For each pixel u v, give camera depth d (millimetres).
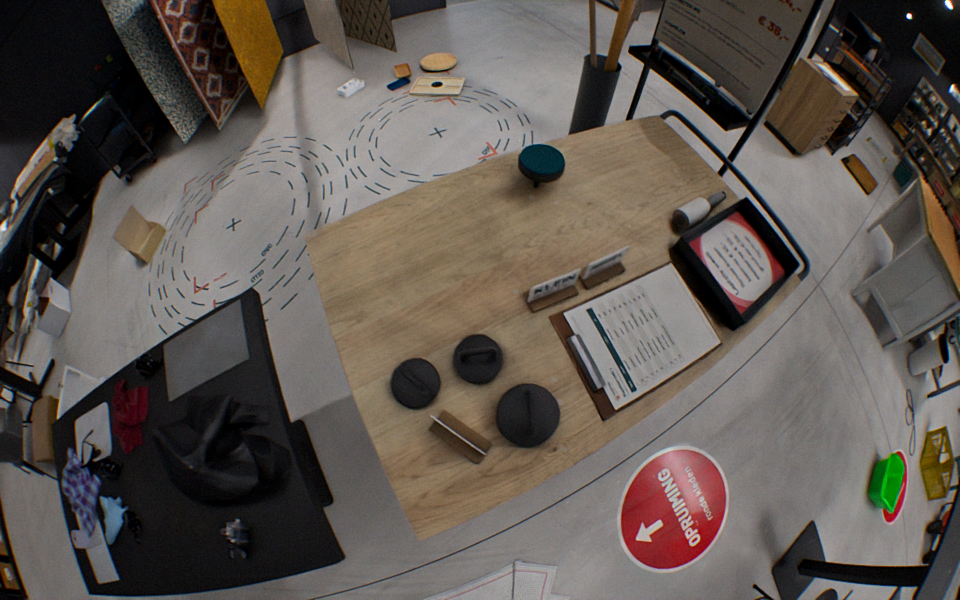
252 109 2391
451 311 685
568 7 3225
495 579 1122
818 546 988
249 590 1021
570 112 2207
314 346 1526
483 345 632
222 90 2025
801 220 1885
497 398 617
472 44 2667
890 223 1608
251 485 561
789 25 561
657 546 1148
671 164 867
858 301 1610
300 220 1828
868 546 878
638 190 819
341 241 755
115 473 544
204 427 578
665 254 741
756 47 733
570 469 1311
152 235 1738
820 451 1234
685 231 769
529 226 767
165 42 1406
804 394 1379
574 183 822
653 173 847
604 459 1323
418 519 528
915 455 1044
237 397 683
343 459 1323
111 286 1682
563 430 592
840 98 1445
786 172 2098
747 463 1265
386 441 584
